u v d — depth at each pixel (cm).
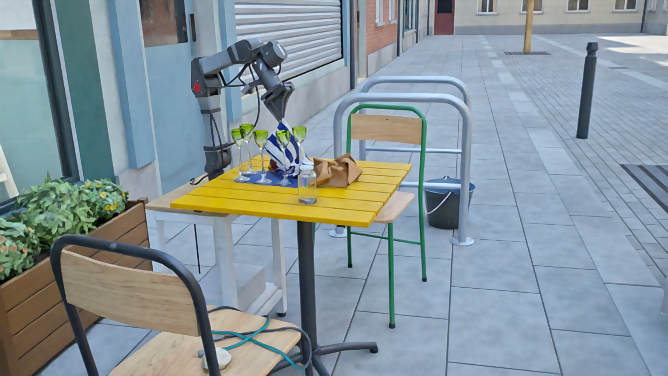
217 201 162.0
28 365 196.1
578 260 284.6
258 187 174.2
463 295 252.3
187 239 322.3
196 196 166.9
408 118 245.8
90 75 276.9
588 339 216.9
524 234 318.7
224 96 435.5
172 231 334.7
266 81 176.7
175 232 333.1
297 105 623.7
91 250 227.3
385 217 221.3
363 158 390.2
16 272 193.6
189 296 100.8
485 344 215.2
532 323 228.8
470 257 290.8
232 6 431.5
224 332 141.9
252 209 154.8
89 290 110.7
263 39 527.7
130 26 300.6
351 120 257.2
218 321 149.0
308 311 191.0
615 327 224.6
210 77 194.0
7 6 272.8
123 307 106.8
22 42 277.0
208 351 103.8
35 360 199.3
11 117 291.7
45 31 250.2
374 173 186.5
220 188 174.1
